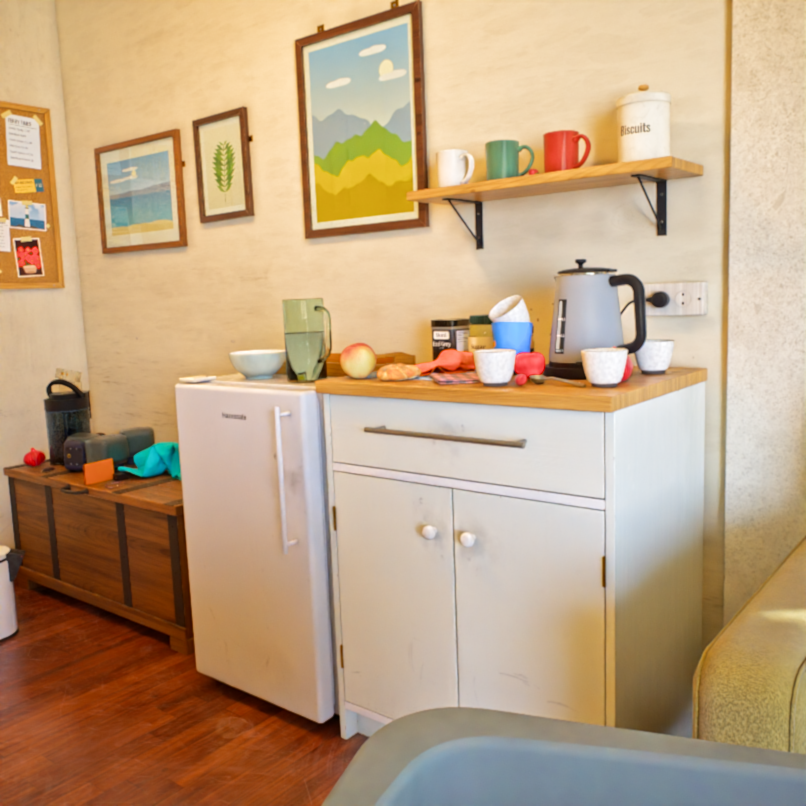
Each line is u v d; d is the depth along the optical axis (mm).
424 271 2195
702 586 1796
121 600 2582
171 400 2999
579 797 302
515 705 1576
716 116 1673
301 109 2376
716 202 1696
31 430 3167
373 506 1745
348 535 1804
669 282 1780
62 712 2073
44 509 2828
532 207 1966
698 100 1691
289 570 1885
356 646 1835
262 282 2605
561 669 1500
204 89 2660
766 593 1149
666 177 1711
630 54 1768
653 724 1599
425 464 1640
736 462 1718
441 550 1642
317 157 2375
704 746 297
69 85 3154
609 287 1605
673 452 1603
